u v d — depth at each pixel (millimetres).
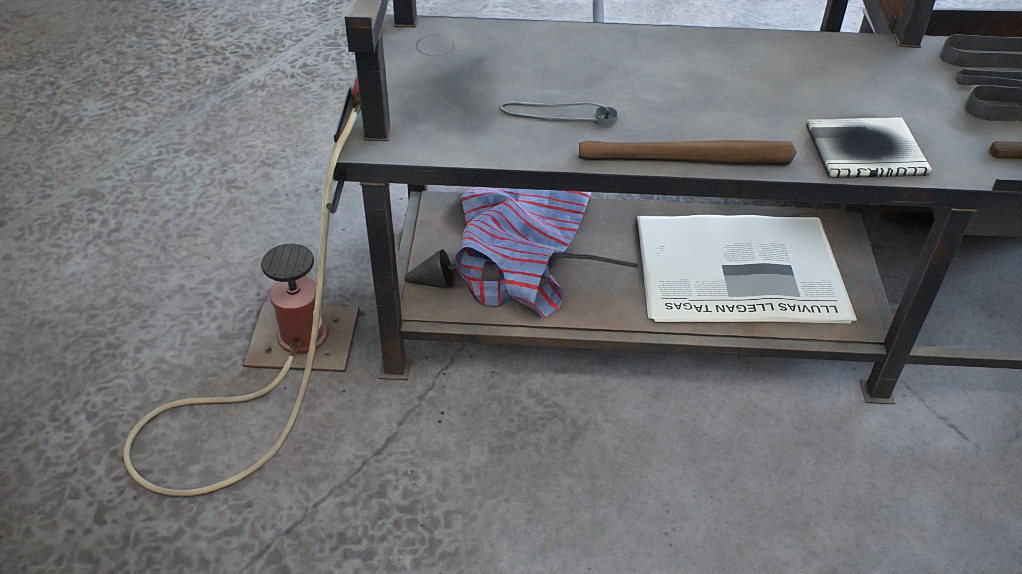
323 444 1776
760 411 1844
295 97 2555
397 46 1768
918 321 1711
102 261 2107
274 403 1841
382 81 1494
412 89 1671
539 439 1791
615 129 1597
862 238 2007
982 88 1655
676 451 1776
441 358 1926
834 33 1822
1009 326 2008
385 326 1792
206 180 2307
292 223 2203
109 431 1790
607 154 1525
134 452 1758
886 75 1723
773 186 1519
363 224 2204
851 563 1621
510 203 1971
